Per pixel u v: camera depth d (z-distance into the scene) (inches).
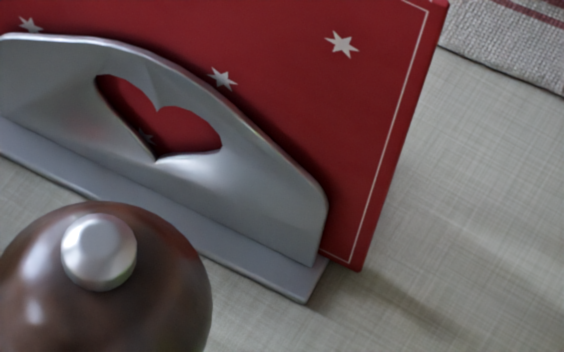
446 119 22.73
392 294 21.17
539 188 22.28
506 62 23.25
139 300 13.53
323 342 20.70
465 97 22.96
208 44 18.15
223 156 19.66
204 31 17.96
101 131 20.72
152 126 20.46
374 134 18.01
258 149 19.08
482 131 22.68
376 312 21.01
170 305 13.70
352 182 19.15
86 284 13.22
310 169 19.39
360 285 21.20
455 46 23.32
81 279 13.17
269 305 20.91
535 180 22.34
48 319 13.45
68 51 19.36
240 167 19.68
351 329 20.84
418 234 21.69
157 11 18.09
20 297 13.63
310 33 16.96
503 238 21.79
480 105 22.91
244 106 18.90
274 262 21.07
